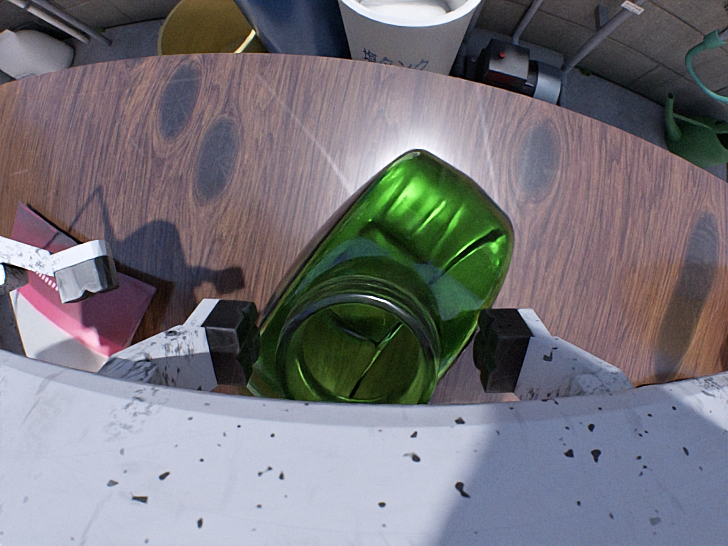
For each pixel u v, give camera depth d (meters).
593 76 0.861
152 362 0.068
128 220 0.231
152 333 0.239
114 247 0.234
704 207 0.212
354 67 0.215
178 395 0.051
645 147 0.211
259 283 0.232
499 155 0.217
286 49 0.600
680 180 0.211
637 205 0.216
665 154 0.210
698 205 0.212
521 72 0.632
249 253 0.230
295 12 0.480
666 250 0.218
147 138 0.224
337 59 0.215
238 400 0.052
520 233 0.222
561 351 0.078
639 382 0.229
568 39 0.742
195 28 0.754
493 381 0.091
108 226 0.232
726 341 0.222
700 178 0.210
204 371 0.086
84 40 0.872
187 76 0.219
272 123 0.221
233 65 0.217
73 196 0.231
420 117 0.217
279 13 0.471
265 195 0.226
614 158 0.213
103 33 0.895
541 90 0.682
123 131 0.224
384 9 0.542
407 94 0.216
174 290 0.235
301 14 0.492
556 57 0.816
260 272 0.231
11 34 0.569
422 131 0.218
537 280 0.224
